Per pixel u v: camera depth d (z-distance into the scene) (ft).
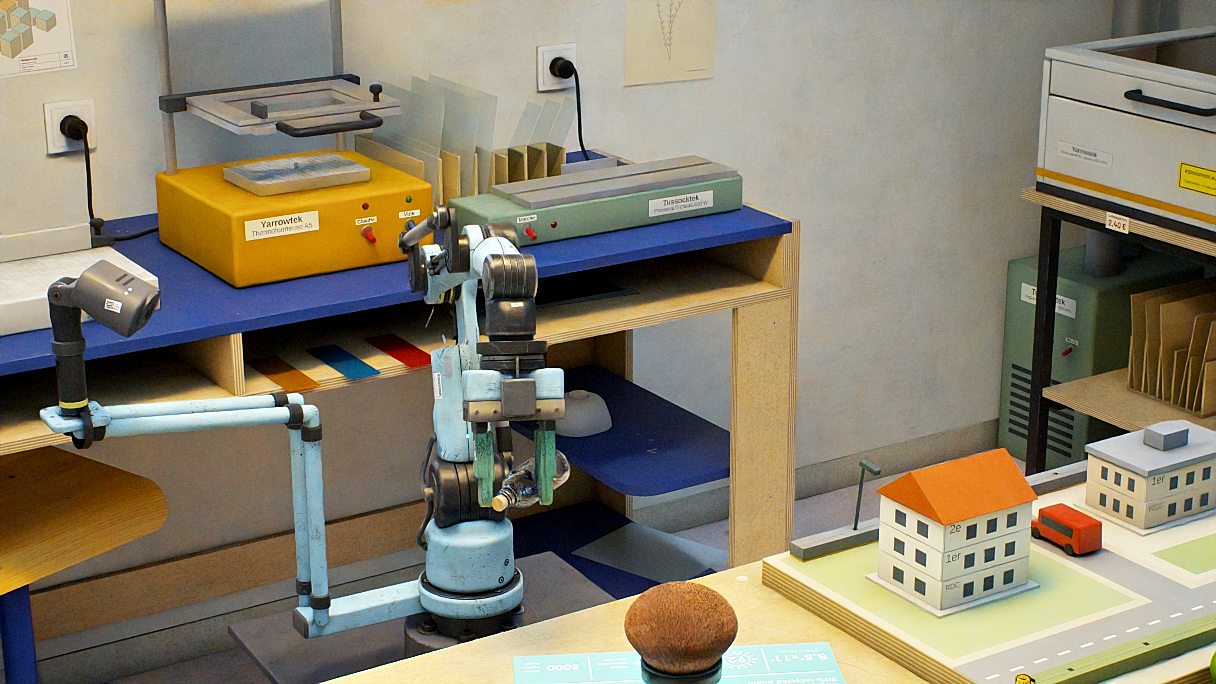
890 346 15.146
